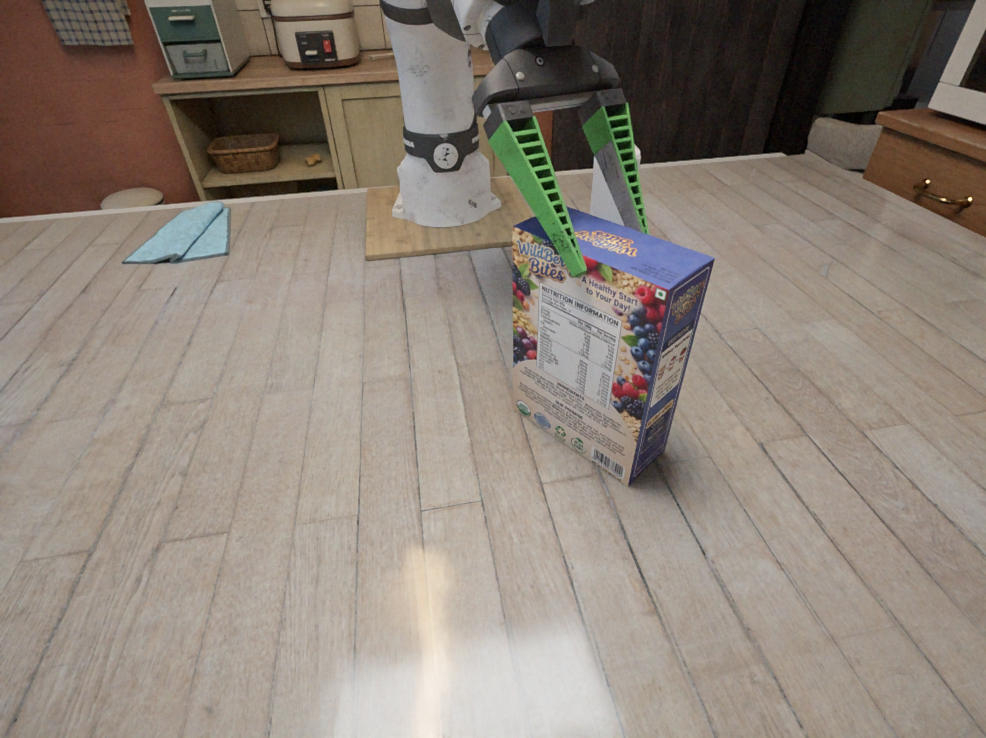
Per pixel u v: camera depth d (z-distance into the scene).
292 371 0.596
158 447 0.509
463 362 0.602
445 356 0.612
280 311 0.694
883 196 0.953
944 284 0.713
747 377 0.572
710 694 0.334
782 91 2.063
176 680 0.347
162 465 0.491
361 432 0.519
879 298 0.690
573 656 0.354
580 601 0.383
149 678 0.348
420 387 0.570
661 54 1.887
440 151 0.795
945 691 0.333
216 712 0.332
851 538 0.418
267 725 0.326
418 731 0.322
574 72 0.385
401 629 0.370
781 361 0.592
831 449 0.490
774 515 0.436
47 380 0.592
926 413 0.524
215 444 0.511
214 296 0.727
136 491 0.468
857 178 1.024
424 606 0.382
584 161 2.092
